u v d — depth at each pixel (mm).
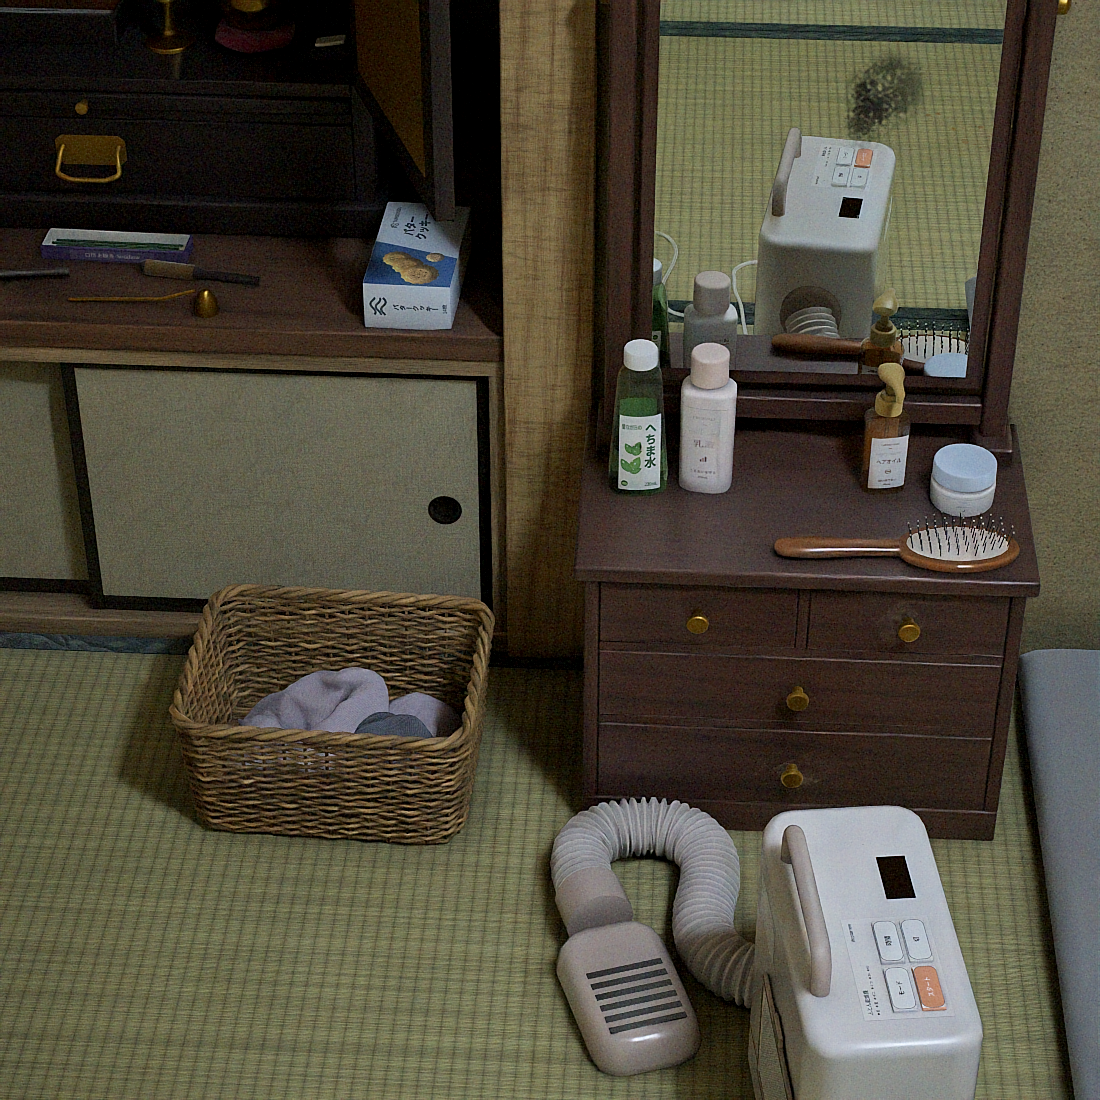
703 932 2373
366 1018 2355
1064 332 2515
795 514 2432
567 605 2738
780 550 2365
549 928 2449
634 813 2503
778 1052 2063
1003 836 2553
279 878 2506
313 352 2585
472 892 2490
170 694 2736
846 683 2439
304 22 2750
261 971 2404
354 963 2412
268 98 2642
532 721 2698
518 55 2366
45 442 2724
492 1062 2311
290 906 2474
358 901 2480
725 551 2384
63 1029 2345
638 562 2371
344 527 2732
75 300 2615
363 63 2543
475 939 2438
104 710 2714
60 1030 2344
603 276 2512
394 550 2746
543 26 2347
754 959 2220
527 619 2752
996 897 2483
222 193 2712
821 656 2423
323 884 2499
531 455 2627
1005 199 2368
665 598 2393
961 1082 1967
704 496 2457
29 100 2657
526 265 2496
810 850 2113
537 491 2653
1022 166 2327
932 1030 1951
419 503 2708
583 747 2507
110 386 2646
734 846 2542
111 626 2811
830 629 2402
